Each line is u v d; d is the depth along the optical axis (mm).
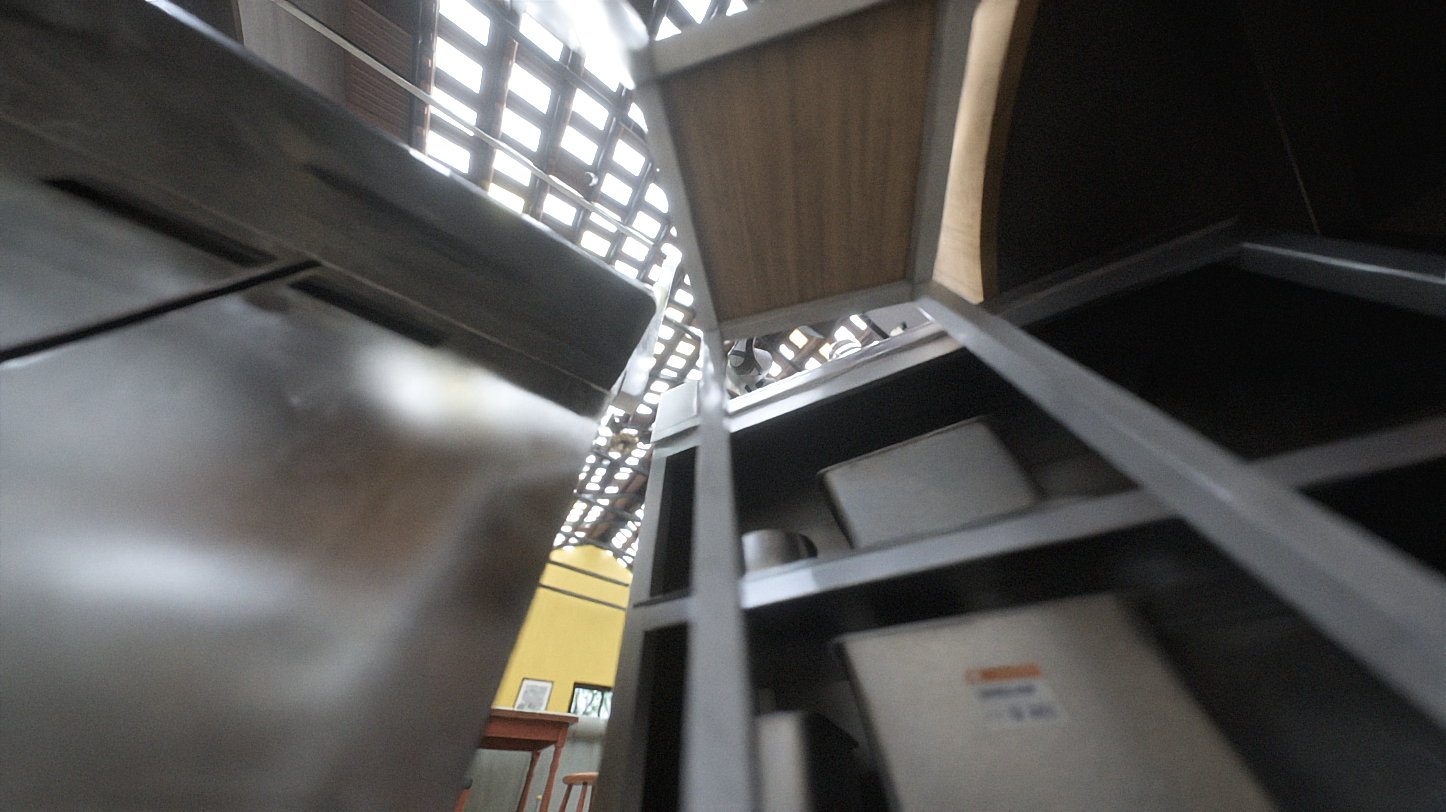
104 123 445
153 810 187
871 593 494
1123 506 347
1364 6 453
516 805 2455
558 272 584
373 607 285
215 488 281
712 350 522
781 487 960
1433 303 372
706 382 456
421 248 556
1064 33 463
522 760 2616
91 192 395
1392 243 547
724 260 538
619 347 676
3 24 397
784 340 4512
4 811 169
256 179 494
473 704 279
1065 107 511
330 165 485
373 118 1945
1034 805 277
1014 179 567
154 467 270
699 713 192
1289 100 465
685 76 406
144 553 241
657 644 543
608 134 2359
